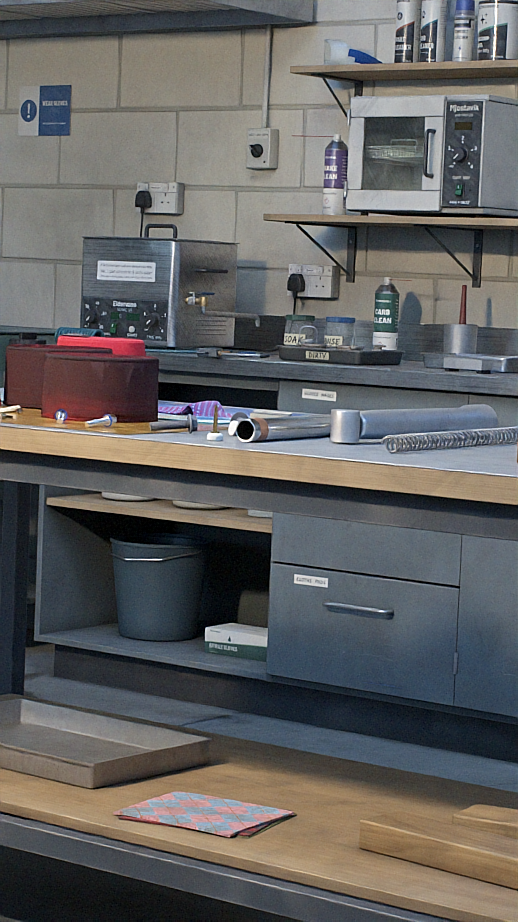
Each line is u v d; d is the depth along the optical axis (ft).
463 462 10.105
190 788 12.115
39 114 22.094
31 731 13.384
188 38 20.968
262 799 11.929
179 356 18.562
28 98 22.173
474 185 17.892
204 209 20.934
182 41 21.012
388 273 19.743
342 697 18.085
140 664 19.348
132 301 19.423
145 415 11.827
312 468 10.131
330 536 17.823
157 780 12.273
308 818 11.551
